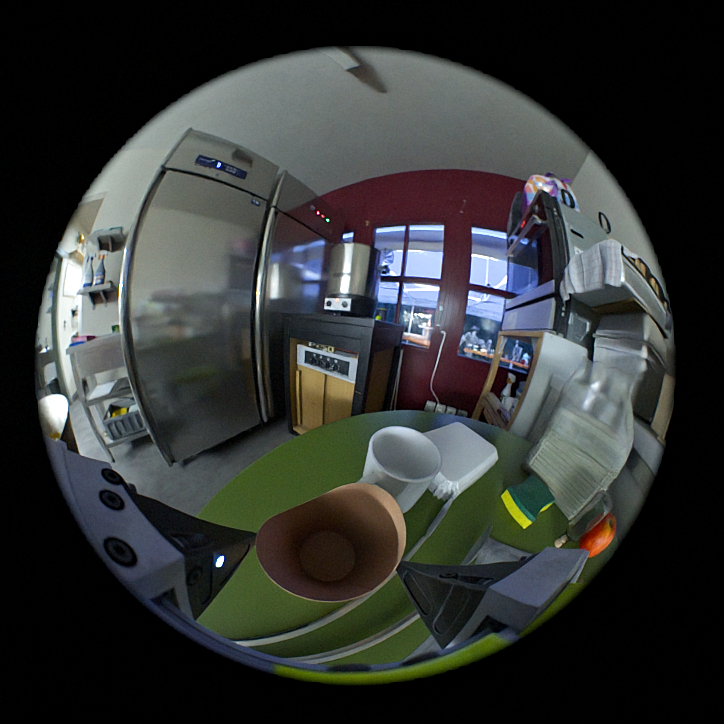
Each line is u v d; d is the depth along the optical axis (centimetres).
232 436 88.5
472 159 42.3
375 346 72.3
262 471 17.6
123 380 41.4
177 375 49.0
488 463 19.2
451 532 10.9
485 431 31.2
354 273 78.1
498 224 65.0
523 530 7.2
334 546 9.9
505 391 79.8
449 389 114.1
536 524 6.8
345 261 76.7
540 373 39.1
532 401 42.0
